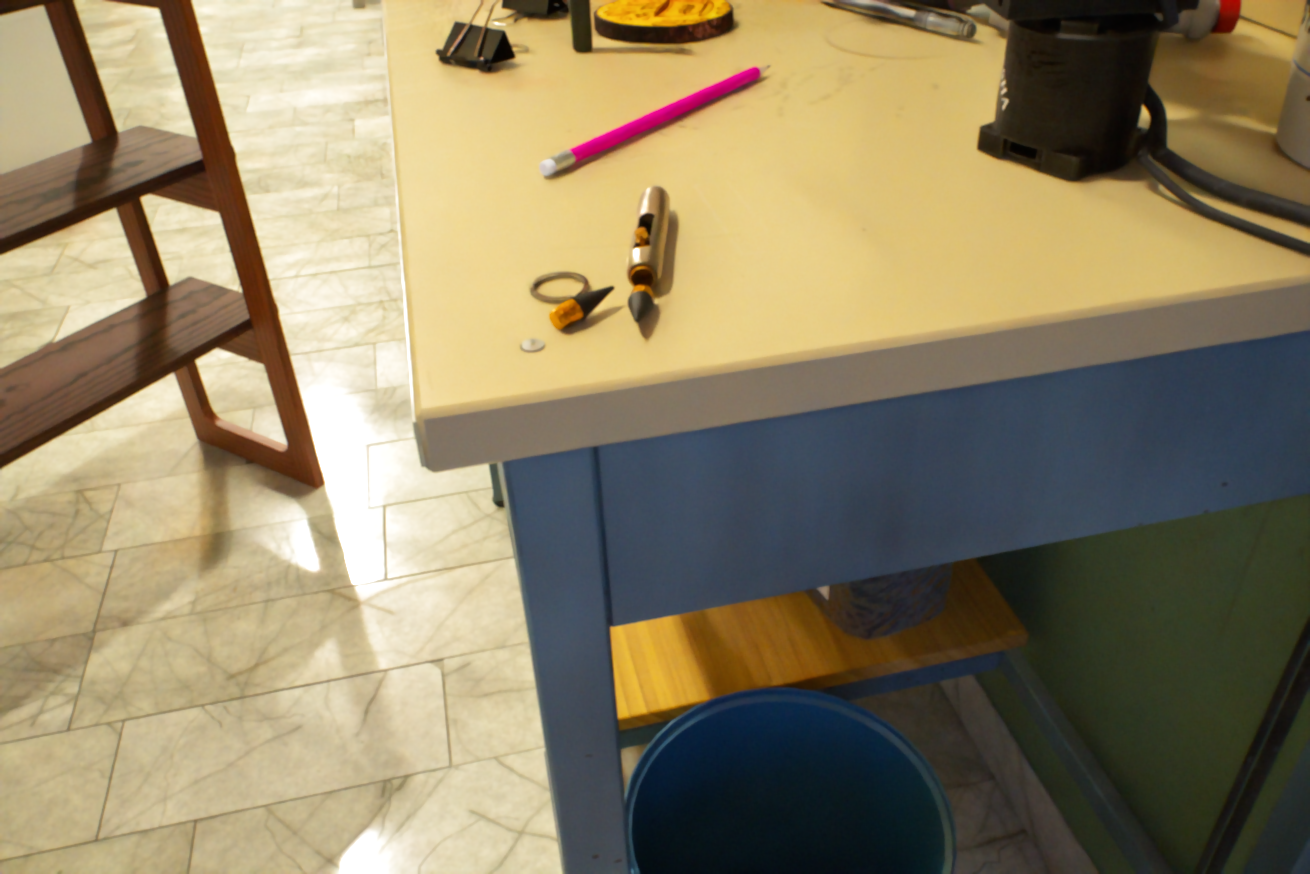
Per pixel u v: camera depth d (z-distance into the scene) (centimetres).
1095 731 99.8
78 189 133.8
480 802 122.1
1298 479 47.3
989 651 104.2
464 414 32.9
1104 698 97.3
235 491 171.9
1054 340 36.7
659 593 42.1
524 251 41.7
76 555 160.2
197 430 182.2
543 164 47.5
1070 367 37.6
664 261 40.6
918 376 36.2
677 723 93.2
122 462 179.5
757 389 35.0
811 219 43.3
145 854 117.9
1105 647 95.8
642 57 63.1
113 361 146.7
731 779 100.3
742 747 98.5
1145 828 94.1
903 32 65.7
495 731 130.4
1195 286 37.5
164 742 130.6
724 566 42.1
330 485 172.3
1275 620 74.0
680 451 38.4
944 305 37.0
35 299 230.5
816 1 72.7
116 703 136.0
